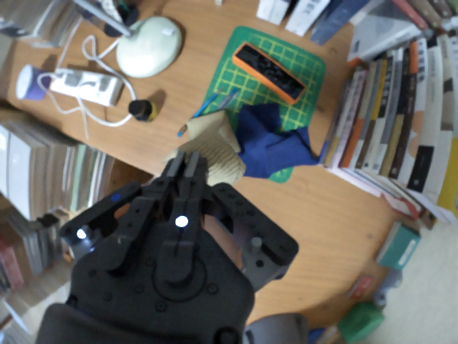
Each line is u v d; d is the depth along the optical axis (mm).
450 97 78
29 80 226
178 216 77
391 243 376
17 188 254
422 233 401
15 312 244
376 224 392
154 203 84
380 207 384
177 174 116
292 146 326
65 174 385
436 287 244
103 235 87
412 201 183
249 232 79
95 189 522
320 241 391
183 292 54
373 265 419
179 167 121
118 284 53
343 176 294
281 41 310
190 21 300
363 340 391
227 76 323
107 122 326
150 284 55
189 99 331
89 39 291
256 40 309
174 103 332
